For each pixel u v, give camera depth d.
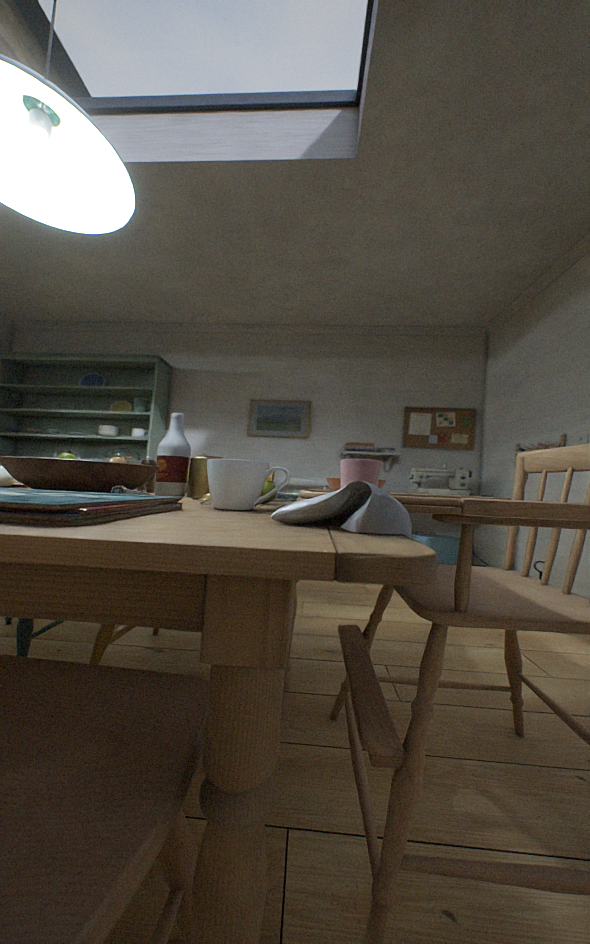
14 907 0.200
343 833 0.572
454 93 1.118
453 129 1.229
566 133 1.226
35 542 0.214
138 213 1.680
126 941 0.426
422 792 0.656
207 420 2.836
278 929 0.444
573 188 1.442
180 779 0.289
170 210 1.653
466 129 1.227
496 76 1.068
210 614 0.273
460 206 1.557
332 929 0.447
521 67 1.042
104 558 0.211
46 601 0.293
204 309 2.587
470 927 0.455
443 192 1.489
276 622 0.269
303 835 0.565
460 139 1.262
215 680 0.283
